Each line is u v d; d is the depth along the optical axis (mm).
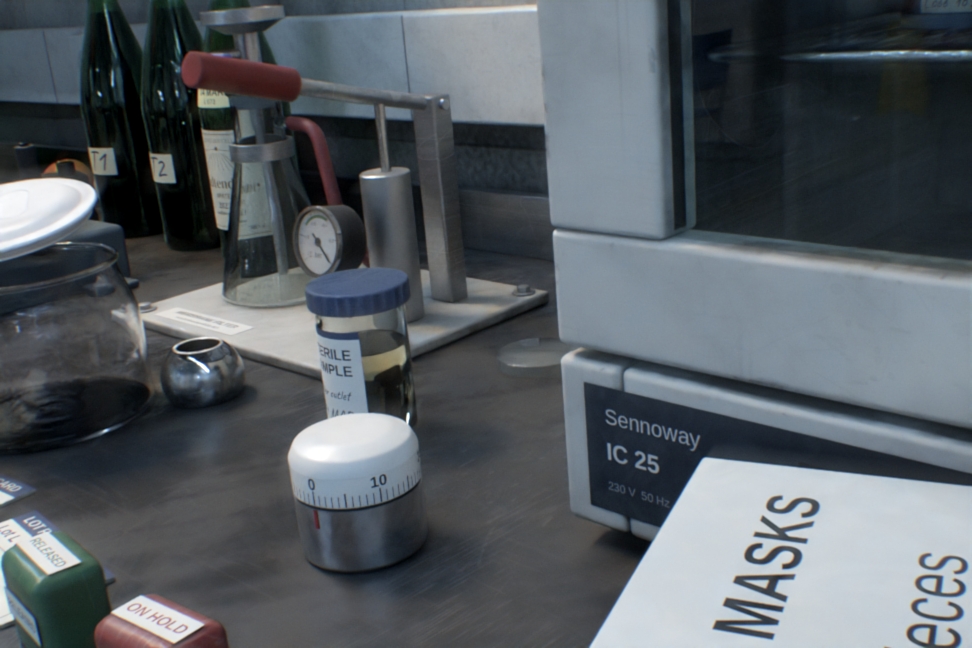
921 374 392
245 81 720
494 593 497
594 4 441
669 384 470
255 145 903
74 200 697
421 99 844
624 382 487
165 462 663
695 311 450
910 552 333
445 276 889
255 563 539
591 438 508
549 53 463
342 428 532
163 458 669
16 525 594
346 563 518
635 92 439
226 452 670
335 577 521
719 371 450
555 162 477
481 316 854
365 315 634
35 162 1038
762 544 345
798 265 413
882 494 369
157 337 902
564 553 525
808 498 370
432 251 891
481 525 558
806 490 376
